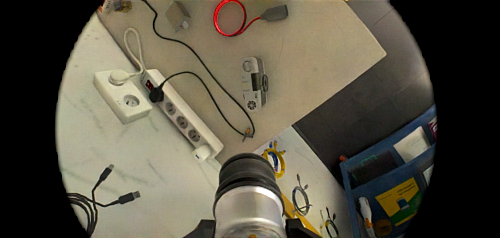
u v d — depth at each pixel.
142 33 0.456
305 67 0.343
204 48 0.406
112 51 0.483
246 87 0.335
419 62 0.852
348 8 0.274
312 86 0.351
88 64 0.397
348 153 1.247
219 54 0.399
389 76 0.966
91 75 0.389
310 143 1.300
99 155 0.314
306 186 0.746
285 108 0.390
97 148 0.318
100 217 0.256
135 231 0.285
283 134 1.052
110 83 0.381
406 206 0.784
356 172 1.146
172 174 0.410
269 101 0.398
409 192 0.754
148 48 0.467
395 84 0.967
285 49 0.343
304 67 0.343
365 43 0.286
